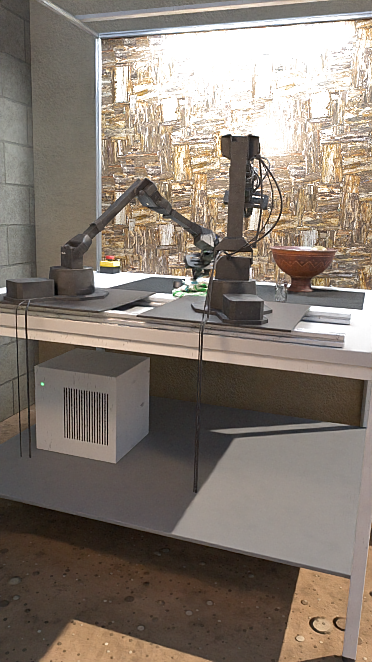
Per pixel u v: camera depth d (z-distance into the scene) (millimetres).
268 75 2204
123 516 1572
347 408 2607
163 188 2439
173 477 1813
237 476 1834
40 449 1989
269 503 1669
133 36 2349
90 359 2039
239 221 1399
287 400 2691
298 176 2240
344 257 2241
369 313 1676
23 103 2738
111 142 2478
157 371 2880
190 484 1770
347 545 1468
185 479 1802
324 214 2234
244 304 1258
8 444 2022
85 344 1432
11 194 2716
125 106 2424
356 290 2199
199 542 1471
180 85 2327
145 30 2312
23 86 2725
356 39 2076
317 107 2166
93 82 2685
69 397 1907
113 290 1728
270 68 2196
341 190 2196
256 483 1791
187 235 2443
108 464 1890
